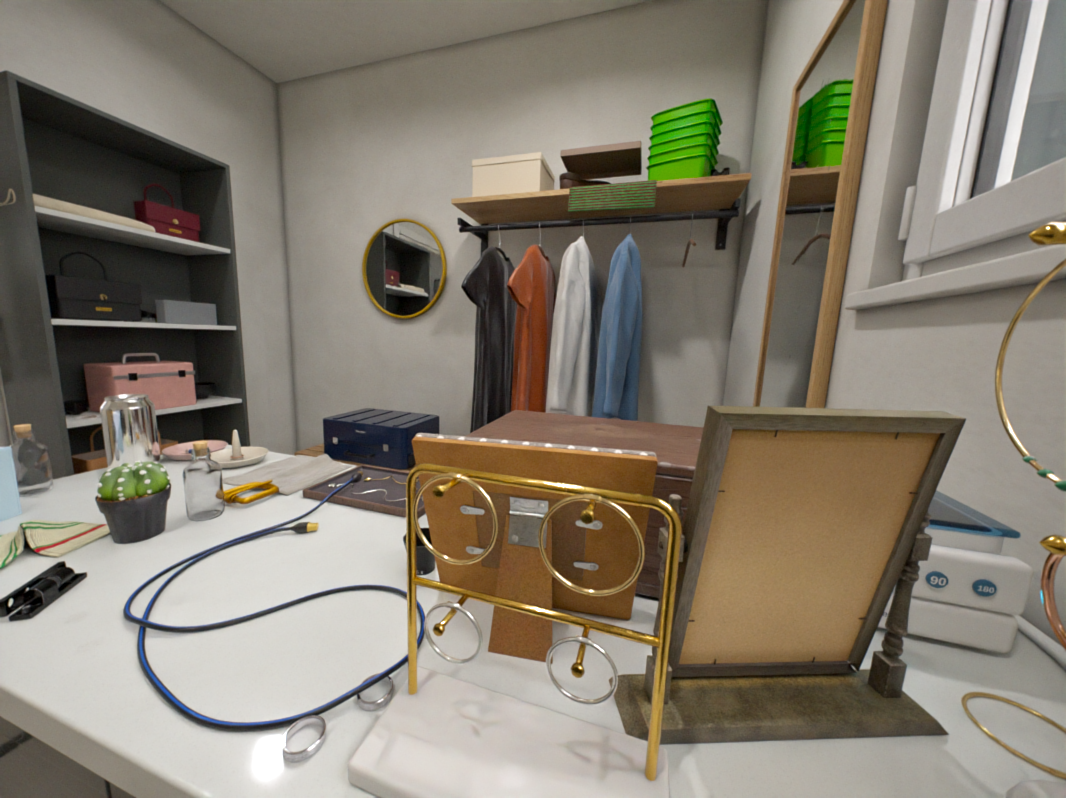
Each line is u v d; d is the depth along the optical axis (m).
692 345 1.795
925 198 0.584
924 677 0.295
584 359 1.470
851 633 0.269
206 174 1.803
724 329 1.745
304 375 2.539
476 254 2.062
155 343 1.816
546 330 1.626
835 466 0.226
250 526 0.487
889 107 0.656
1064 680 0.296
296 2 1.734
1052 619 0.182
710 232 1.712
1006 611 0.308
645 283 1.822
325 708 0.248
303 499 0.570
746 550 0.242
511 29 1.845
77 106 1.305
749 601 0.255
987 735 0.251
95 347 1.619
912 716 0.251
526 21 1.795
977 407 0.438
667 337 1.824
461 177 2.031
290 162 2.351
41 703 0.252
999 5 0.514
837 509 0.236
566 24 1.779
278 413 2.490
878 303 0.609
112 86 1.622
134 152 1.638
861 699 0.261
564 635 0.325
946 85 0.560
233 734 0.236
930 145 0.583
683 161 1.464
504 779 0.205
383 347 2.321
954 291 0.461
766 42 1.518
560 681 0.281
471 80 1.947
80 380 1.583
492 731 0.230
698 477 0.229
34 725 0.255
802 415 0.212
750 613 0.258
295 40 1.961
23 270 1.263
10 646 0.295
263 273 2.320
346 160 2.229
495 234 2.015
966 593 0.314
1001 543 0.322
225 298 1.871
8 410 1.408
